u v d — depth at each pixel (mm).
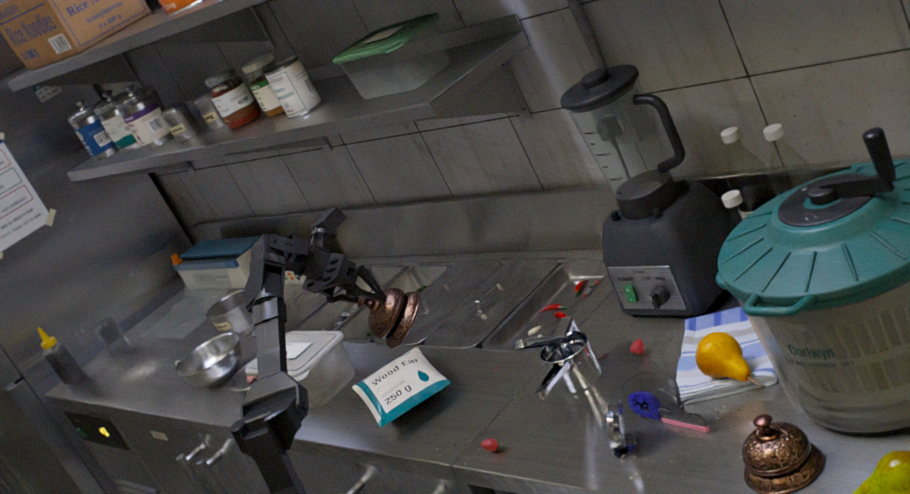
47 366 3345
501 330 2304
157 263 3588
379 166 2802
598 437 1795
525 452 1853
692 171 2153
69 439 3383
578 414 1881
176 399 2767
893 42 1740
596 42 2102
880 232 1409
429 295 2548
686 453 1656
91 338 3436
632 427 1776
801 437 1495
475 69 2125
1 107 3283
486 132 2469
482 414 2025
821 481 1475
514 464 1836
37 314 3330
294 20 2677
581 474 1728
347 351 2549
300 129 2366
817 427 1574
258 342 1720
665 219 1934
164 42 2599
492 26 2258
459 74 2126
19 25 2977
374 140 2752
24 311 3306
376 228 2928
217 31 2692
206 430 2584
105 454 3267
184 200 3592
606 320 2123
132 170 2991
